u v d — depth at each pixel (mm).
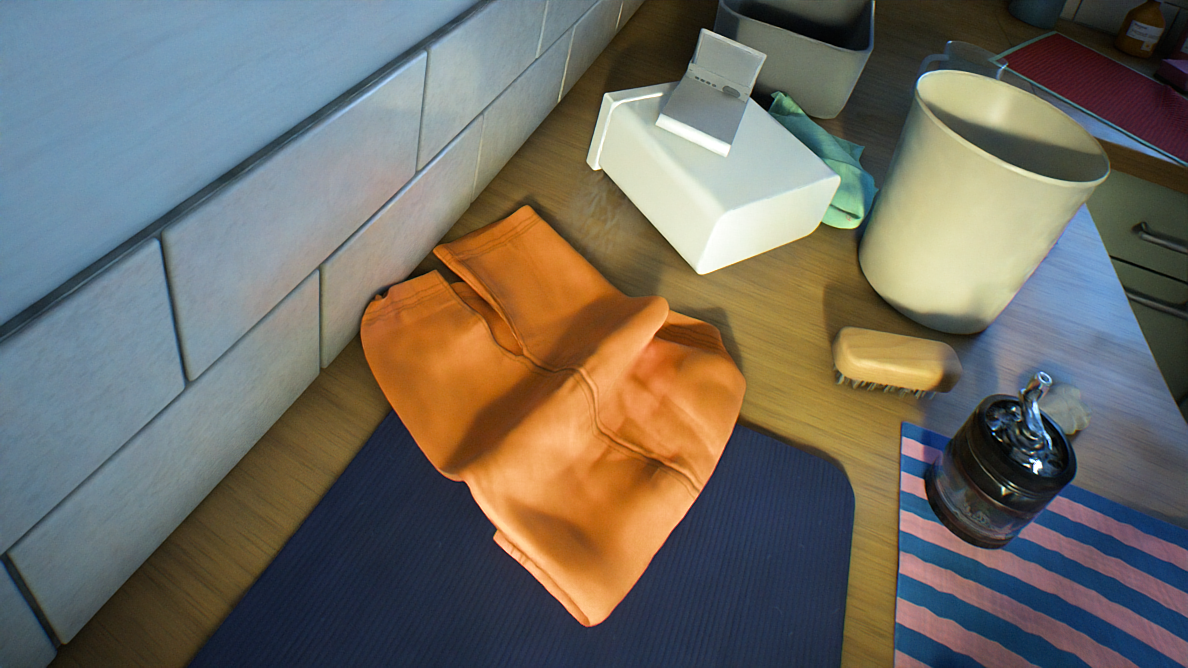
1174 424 422
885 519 358
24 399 208
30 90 196
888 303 527
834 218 605
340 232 387
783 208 550
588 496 353
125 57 227
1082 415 412
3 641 220
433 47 427
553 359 434
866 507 366
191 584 292
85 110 217
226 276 299
